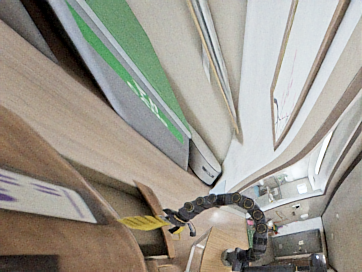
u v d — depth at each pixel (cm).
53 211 21.8
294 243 337.1
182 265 74.1
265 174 77.9
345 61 44.3
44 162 23.6
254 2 60.5
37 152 23.6
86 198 24.0
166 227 29.9
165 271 63.1
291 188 297.5
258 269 48.7
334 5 44.0
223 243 61.4
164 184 71.6
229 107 64.2
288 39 51.5
